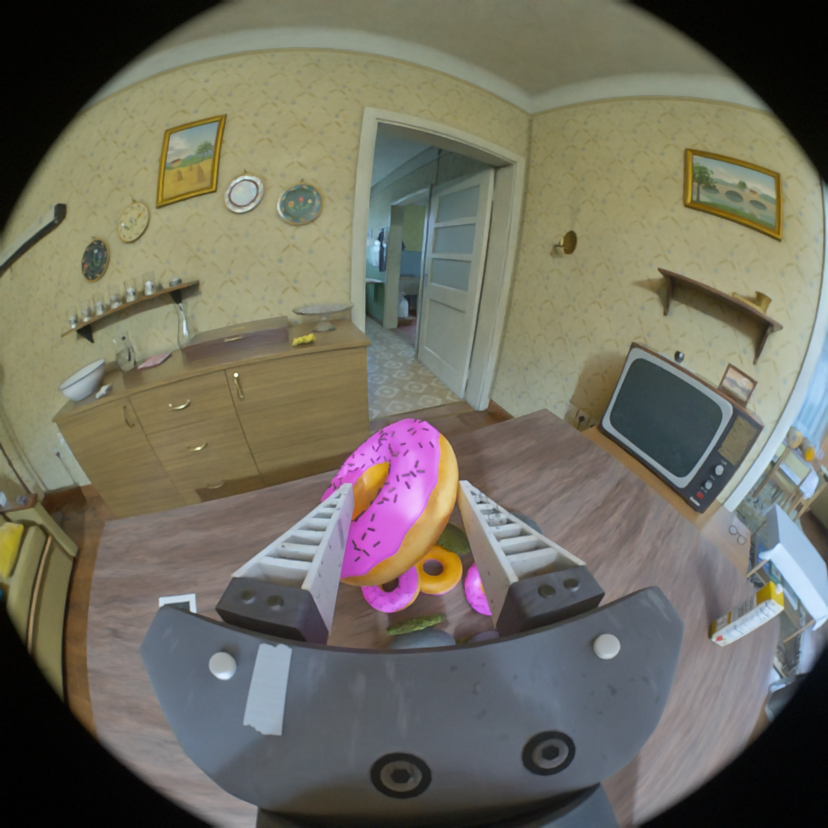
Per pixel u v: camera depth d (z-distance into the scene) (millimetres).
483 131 975
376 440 163
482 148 1056
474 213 1679
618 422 957
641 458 871
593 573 417
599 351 1283
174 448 817
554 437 824
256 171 700
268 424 1020
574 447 785
